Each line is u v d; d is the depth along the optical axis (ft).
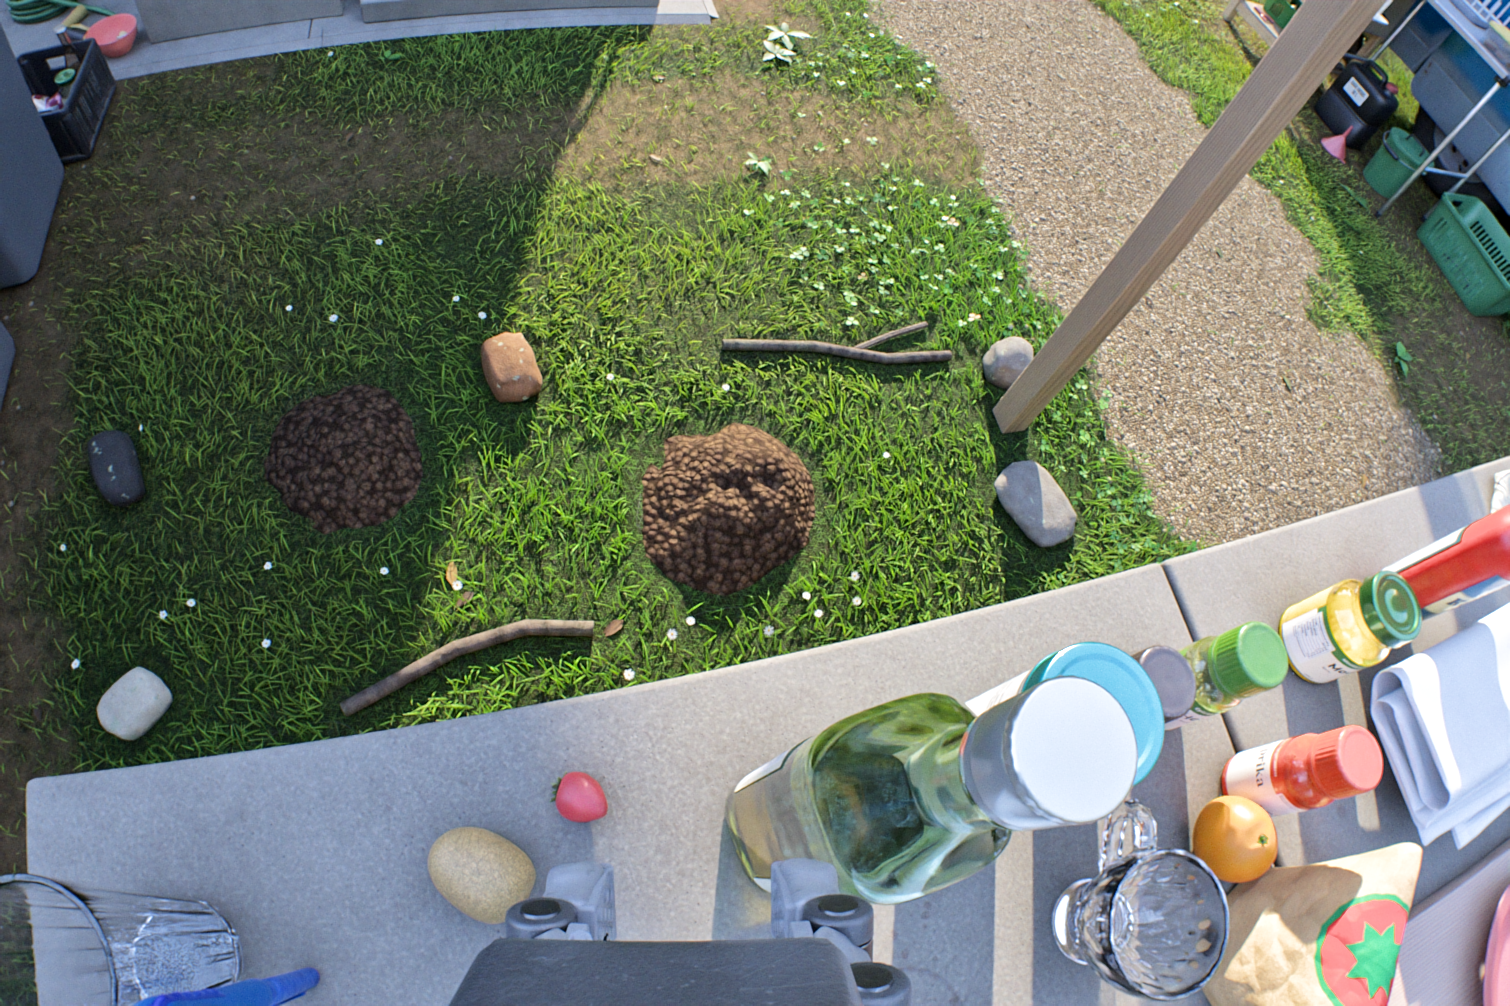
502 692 3.926
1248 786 1.346
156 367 4.308
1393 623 1.366
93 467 3.808
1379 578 1.405
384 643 3.939
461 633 4.049
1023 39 7.950
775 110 6.445
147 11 5.338
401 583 4.101
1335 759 1.157
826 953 0.193
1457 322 7.538
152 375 4.231
